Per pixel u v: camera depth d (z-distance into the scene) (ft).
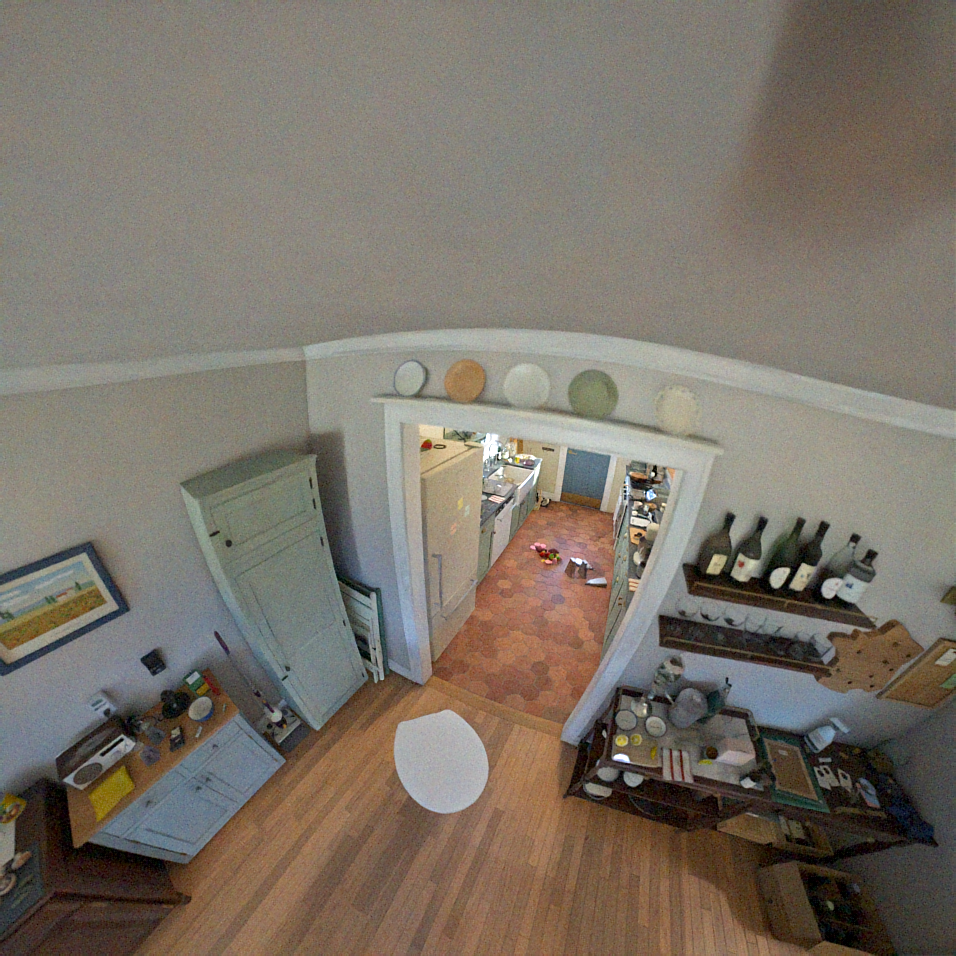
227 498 3.064
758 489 2.467
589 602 9.895
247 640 4.185
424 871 2.758
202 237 0.481
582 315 1.814
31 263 0.322
